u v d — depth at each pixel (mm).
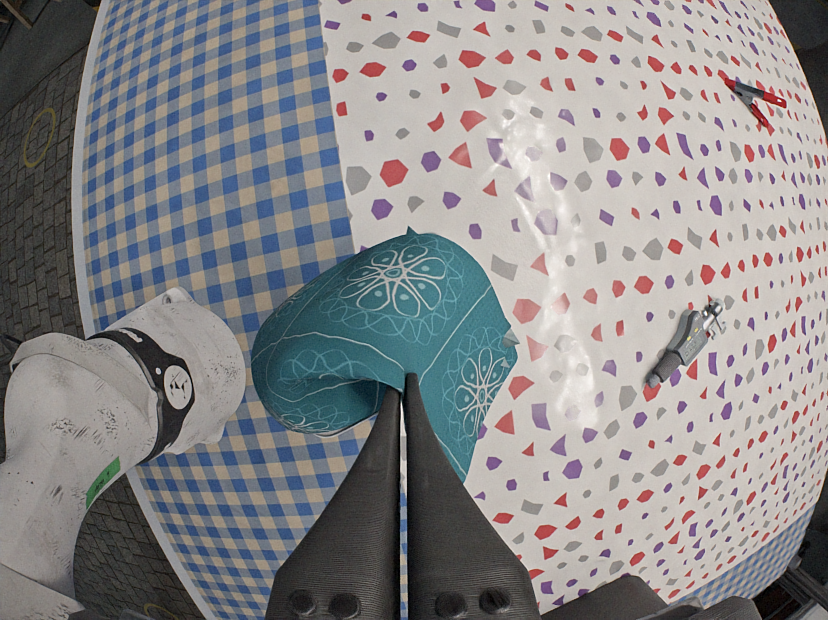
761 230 356
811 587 320
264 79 339
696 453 385
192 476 383
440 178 352
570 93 342
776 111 337
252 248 358
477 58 338
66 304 1144
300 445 378
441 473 69
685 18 325
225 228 355
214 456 380
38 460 109
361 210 354
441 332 143
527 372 371
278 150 348
